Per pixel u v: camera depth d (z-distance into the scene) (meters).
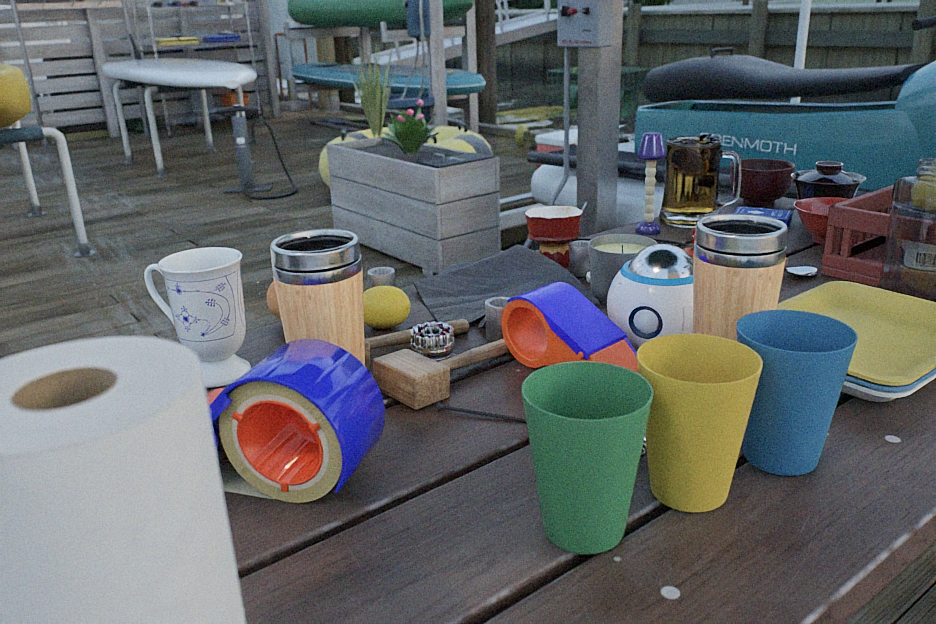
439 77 5.668
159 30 7.628
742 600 0.528
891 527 0.594
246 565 0.581
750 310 0.735
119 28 7.408
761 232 0.770
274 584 0.558
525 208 4.614
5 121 3.349
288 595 0.548
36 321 3.074
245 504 0.650
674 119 3.564
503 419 0.767
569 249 1.152
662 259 0.857
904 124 2.798
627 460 0.544
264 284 3.393
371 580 0.559
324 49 8.635
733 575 0.551
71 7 6.979
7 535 0.300
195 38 7.333
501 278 1.119
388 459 0.707
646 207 1.337
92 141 7.393
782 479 0.657
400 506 0.640
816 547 0.576
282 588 0.554
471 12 6.618
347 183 3.770
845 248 1.088
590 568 0.563
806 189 1.359
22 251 3.997
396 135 3.427
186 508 0.336
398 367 0.797
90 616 0.318
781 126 3.167
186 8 7.651
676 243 1.284
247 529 0.619
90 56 7.365
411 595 0.543
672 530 0.600
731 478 0.621
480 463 0.707
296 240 0.768
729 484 0.622
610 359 0.810
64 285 3.471
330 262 0.711
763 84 3.206
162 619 0.336
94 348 0.378
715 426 0.578
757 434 0.658
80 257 3.864
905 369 0.802
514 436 0.737
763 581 0.545
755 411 0.651
